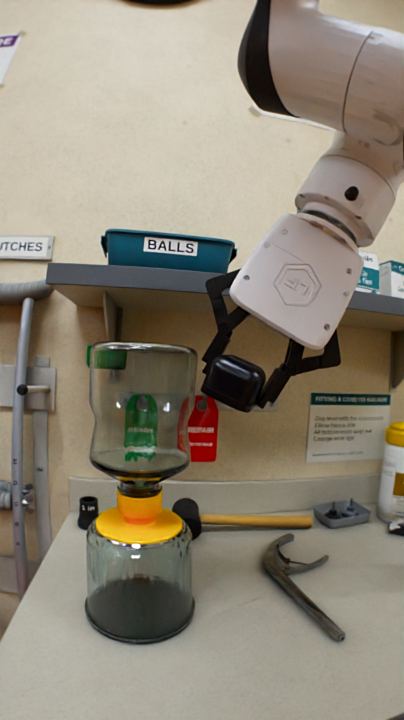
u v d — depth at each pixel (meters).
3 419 0.595
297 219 0.285
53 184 0.613
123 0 0.633
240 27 0.685
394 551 0.485
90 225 0.627
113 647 0.278
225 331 0.313
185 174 0.658
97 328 0.629
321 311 0.286
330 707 0.205
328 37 0.181
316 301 0.286
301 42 0.190
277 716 0.201
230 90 0.677
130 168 0.640
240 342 0.674
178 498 0.635
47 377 0.604
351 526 0.593
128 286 0.451
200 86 0.665
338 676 0.243
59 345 0.616
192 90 0.662
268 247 0.288
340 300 0.285
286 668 0.260
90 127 0.625
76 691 0.212
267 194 0.687
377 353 0.726
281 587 0.407
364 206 0.262
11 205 0.599
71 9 0.609
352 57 0.179
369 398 0.720
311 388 0.698
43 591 0.351
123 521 0.347
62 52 0.610
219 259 0.508
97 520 0.345
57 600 0.339
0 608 0.579
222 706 0.214
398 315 0.523
